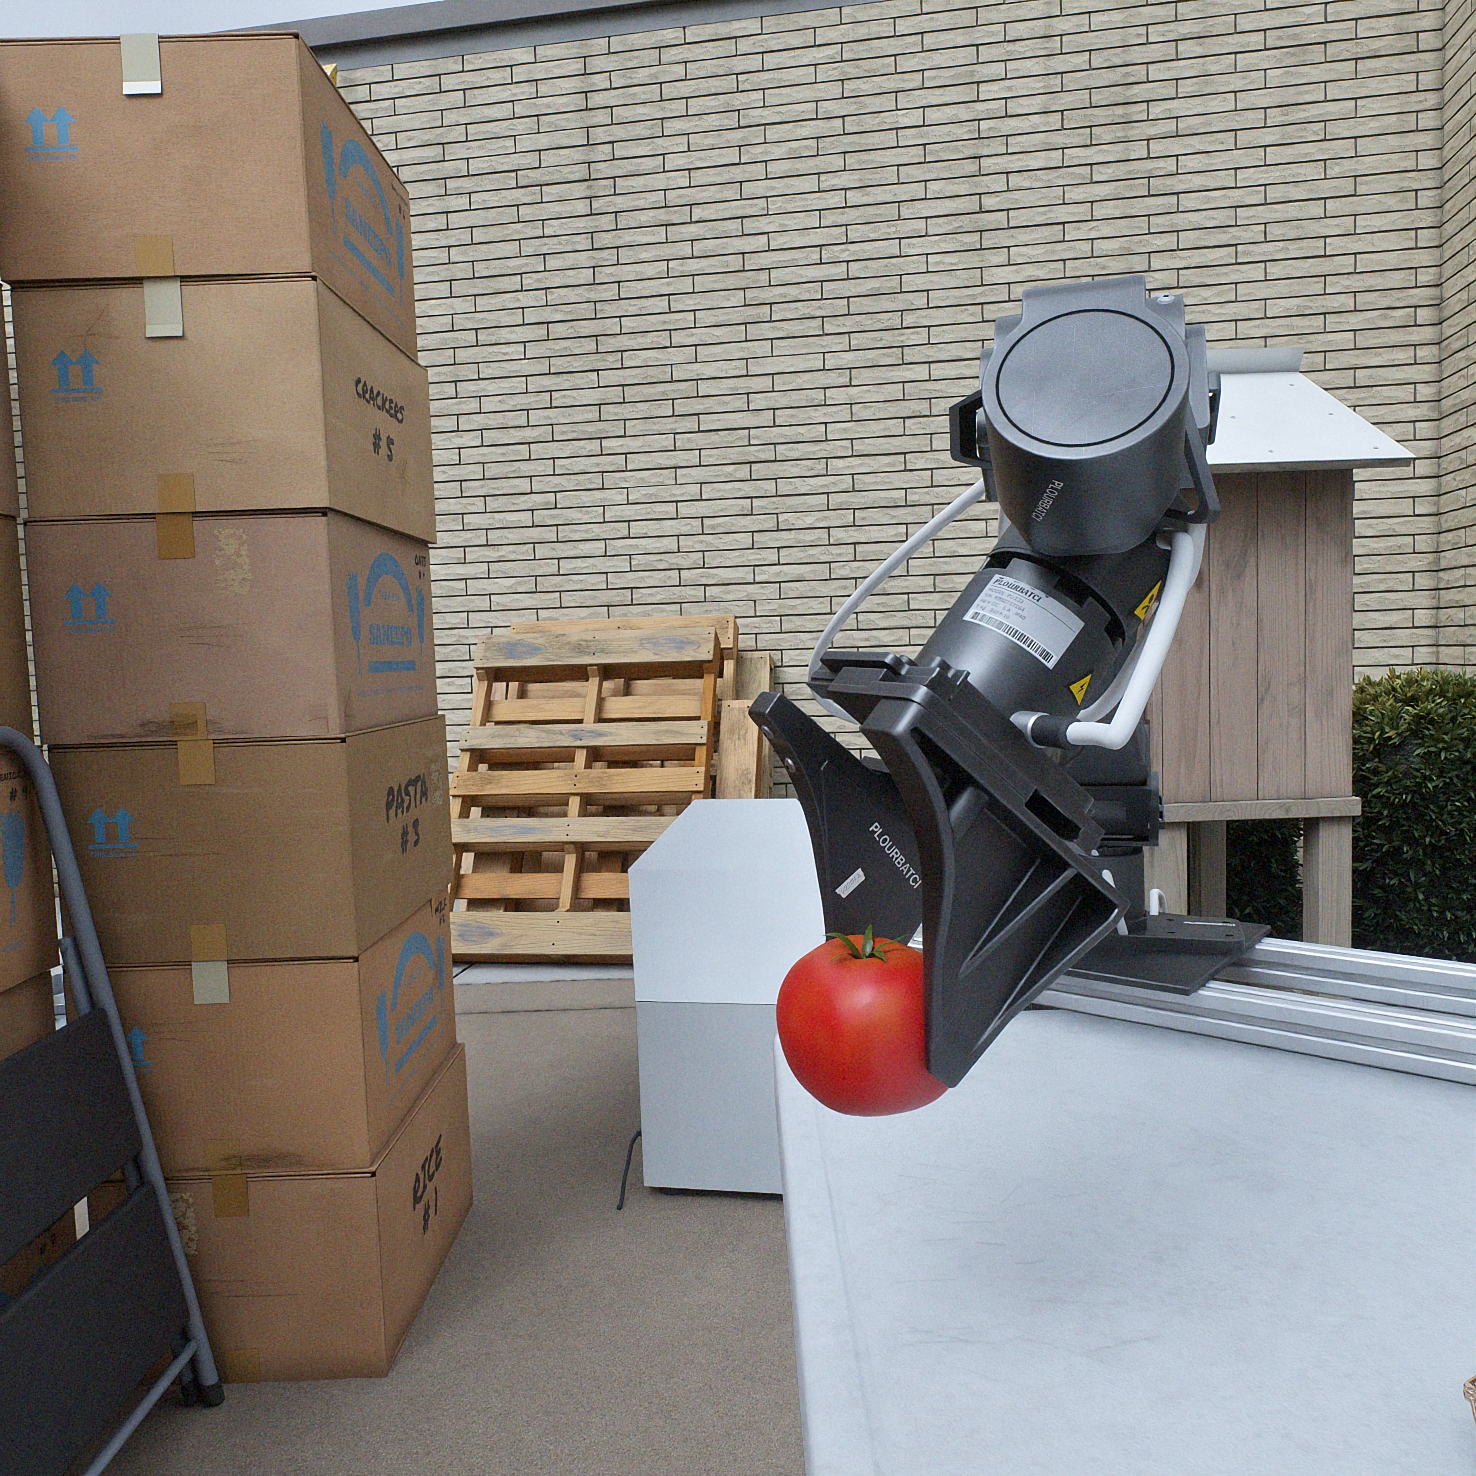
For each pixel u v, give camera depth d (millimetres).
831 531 4389
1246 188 4056
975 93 4181
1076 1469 359
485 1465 1396
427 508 1929
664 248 4412
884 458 4336
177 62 1437
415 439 1866
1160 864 2350
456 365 4585
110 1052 1462
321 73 1526
